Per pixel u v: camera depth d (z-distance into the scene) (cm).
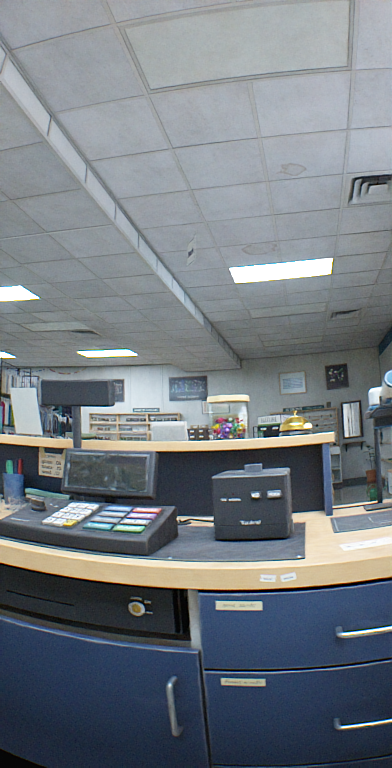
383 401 98.2
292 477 119.2
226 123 320.0
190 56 261.0
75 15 223.6
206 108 304.2
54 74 262.9
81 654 58.8
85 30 233.9
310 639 56.7
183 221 453.0
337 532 83.2
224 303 701.1
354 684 51.7
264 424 533.2
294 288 653.3
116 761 47.3
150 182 385.3
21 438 121.6
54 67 257.5
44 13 219.0
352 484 948.4
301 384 1092.2
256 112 310.1
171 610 62.7
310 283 637.2
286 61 267.7
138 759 47.6
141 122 313.8
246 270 582.2
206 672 56.0
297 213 447.5
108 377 1162.9
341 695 51.1
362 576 59.7
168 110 304.2
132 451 98.4
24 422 131.5
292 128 327.9
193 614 62.4
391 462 778.4
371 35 246.4
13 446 131.9
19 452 131.0
